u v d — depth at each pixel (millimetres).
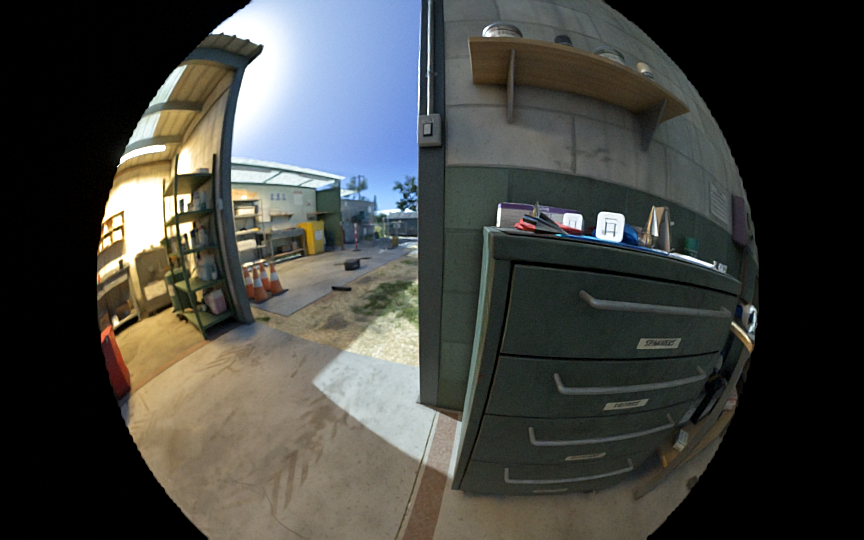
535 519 398
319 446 704
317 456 654
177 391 662
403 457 707
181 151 1315
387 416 919
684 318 178
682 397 205
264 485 447
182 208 1094
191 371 880
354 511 458
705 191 306
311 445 699
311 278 3260
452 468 658
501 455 364
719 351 146
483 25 385
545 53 281
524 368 280
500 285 254
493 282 255
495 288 256
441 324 817
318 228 5501
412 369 1280
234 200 3075
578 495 433
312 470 585
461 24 400
